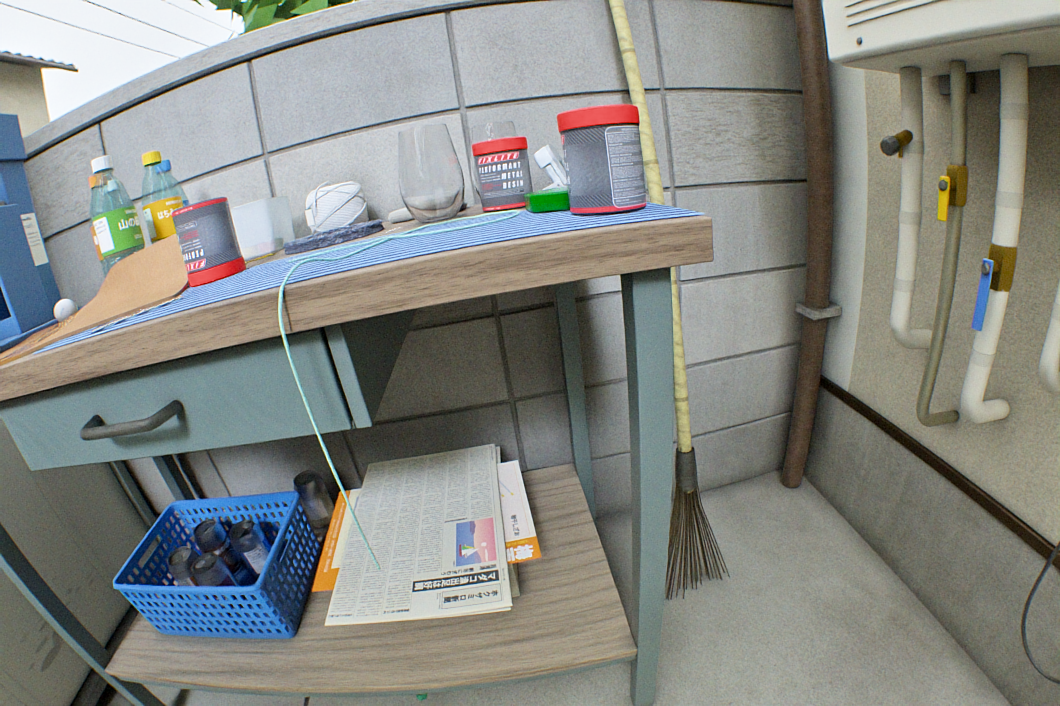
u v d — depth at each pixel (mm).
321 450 974
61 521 687
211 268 448
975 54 332
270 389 355
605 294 923
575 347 871
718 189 859
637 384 395
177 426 357
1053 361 337
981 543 532
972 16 270
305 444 964
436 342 912
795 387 1068
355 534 708
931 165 567
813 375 958
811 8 650
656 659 581
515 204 582
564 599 668
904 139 488
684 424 791
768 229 903
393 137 756
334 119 729
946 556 612
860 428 871
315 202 663
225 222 456
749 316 975
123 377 332
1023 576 438
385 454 996
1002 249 384
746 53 755
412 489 810
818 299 887
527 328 925
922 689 511
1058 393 399
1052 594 380
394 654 594
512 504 750
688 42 741
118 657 539
